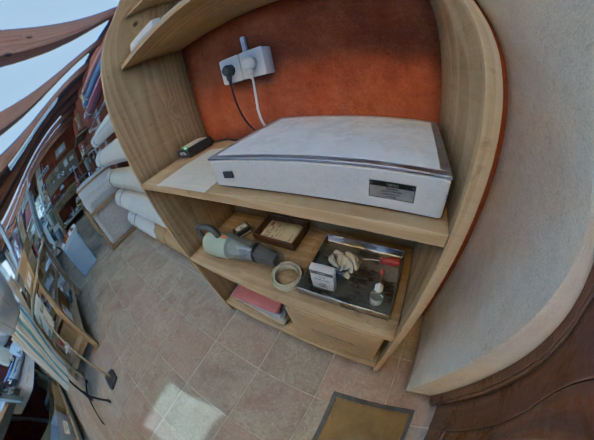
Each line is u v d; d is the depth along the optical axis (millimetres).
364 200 271
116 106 387
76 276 1580
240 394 771
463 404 387
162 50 391
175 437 541
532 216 209
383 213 264
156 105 521
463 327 413
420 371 618
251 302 954
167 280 1374
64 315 633
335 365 839
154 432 523
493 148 129
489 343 257
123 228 1930
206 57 503
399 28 278
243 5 288
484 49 72
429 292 293
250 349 947
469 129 162
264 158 299
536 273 175
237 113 630
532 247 200
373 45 337
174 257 1559
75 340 723
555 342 94
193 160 598
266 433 622
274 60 454
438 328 620
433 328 682
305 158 270
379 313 502
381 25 290
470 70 125
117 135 433
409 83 366
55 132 1356
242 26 393
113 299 1272
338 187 276
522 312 186
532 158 198
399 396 671
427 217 246
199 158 598
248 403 736
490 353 246
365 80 408
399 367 771
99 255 1808
